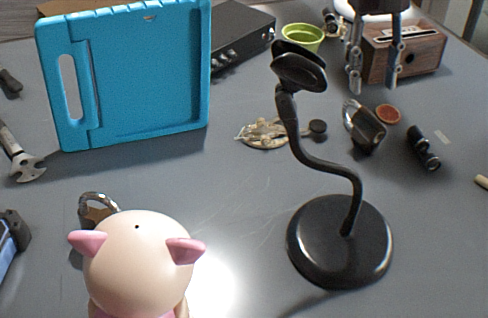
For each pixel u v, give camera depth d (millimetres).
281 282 492
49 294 535
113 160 748
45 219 653
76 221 642
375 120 621
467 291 406
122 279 363
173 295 364
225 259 543
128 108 752
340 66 880
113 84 722
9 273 571
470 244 452
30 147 805
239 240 566
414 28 787
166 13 665
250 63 944
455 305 396
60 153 781
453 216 494
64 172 738
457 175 553
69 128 746
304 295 466
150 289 357
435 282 422
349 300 439
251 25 939
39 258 590
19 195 703
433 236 478
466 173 551
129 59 701
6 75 984
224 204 628
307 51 366
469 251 445
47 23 640
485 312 386
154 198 661
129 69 711
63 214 657
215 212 618
